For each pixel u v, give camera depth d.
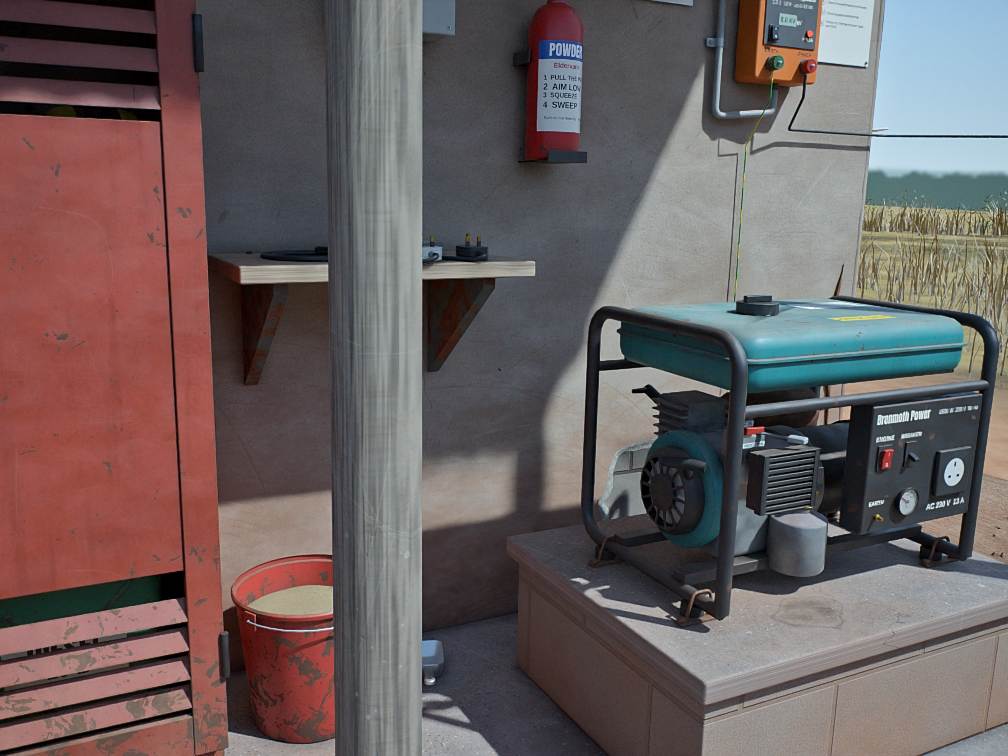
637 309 1.665
